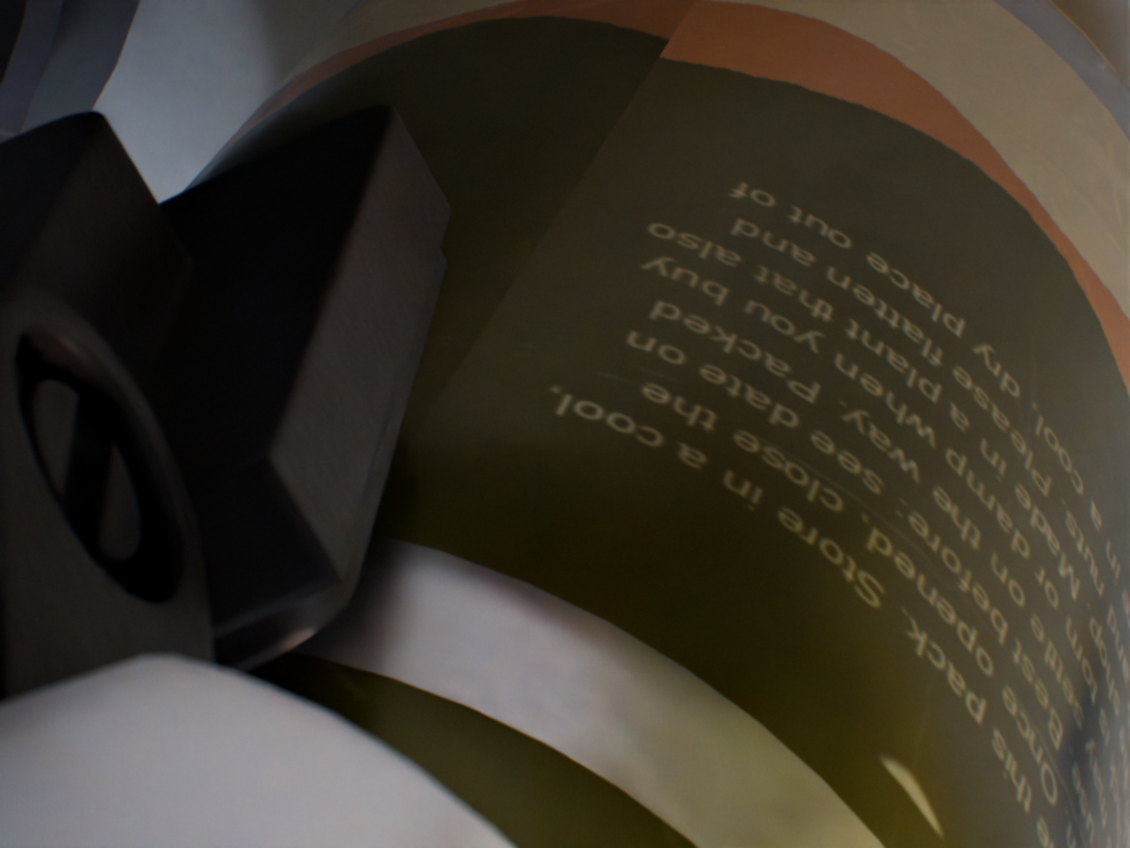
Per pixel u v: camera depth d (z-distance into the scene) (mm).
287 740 71
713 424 152
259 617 111
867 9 196
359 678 133
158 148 246
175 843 65
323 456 114
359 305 125
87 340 105
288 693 133
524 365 151
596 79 180
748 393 155
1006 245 183
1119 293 193
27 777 66
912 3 199
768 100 181
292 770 70
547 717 134
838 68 188
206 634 104
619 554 140
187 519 107
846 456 156
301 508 109
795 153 177
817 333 163
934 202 180
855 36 192
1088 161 199
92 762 67
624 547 141
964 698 151
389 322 128
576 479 144
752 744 136
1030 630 160
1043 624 162
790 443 154
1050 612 164
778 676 140
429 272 136
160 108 245
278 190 139
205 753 69
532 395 149
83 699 70
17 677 90
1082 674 166
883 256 172
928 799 143
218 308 128
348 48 198
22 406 101
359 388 121
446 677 134
